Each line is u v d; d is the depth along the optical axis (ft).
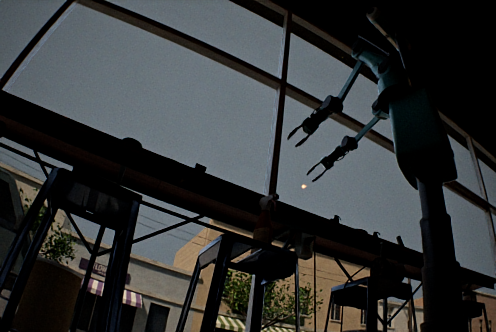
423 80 13.524
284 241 5.927
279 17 10.876
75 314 3.789
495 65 13.259
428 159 3.920
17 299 3.103
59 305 8.809
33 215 2.689
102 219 4.012
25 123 3.848
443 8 11.702
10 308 2.986
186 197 5.192
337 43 11.224
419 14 12.226
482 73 13.849
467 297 5.968
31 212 2.737
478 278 7.189
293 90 8.507
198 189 4.715
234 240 3.702
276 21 11.026
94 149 4.212
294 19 10.687
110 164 4.690
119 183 4.949
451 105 14.092
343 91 5.787
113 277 3.753
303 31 11.214
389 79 4.220
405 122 3.943
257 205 5.066
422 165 3.941
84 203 3.711
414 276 7.160
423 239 3.566
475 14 11.289
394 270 4.818
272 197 4.695
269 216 4.608
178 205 5.286
